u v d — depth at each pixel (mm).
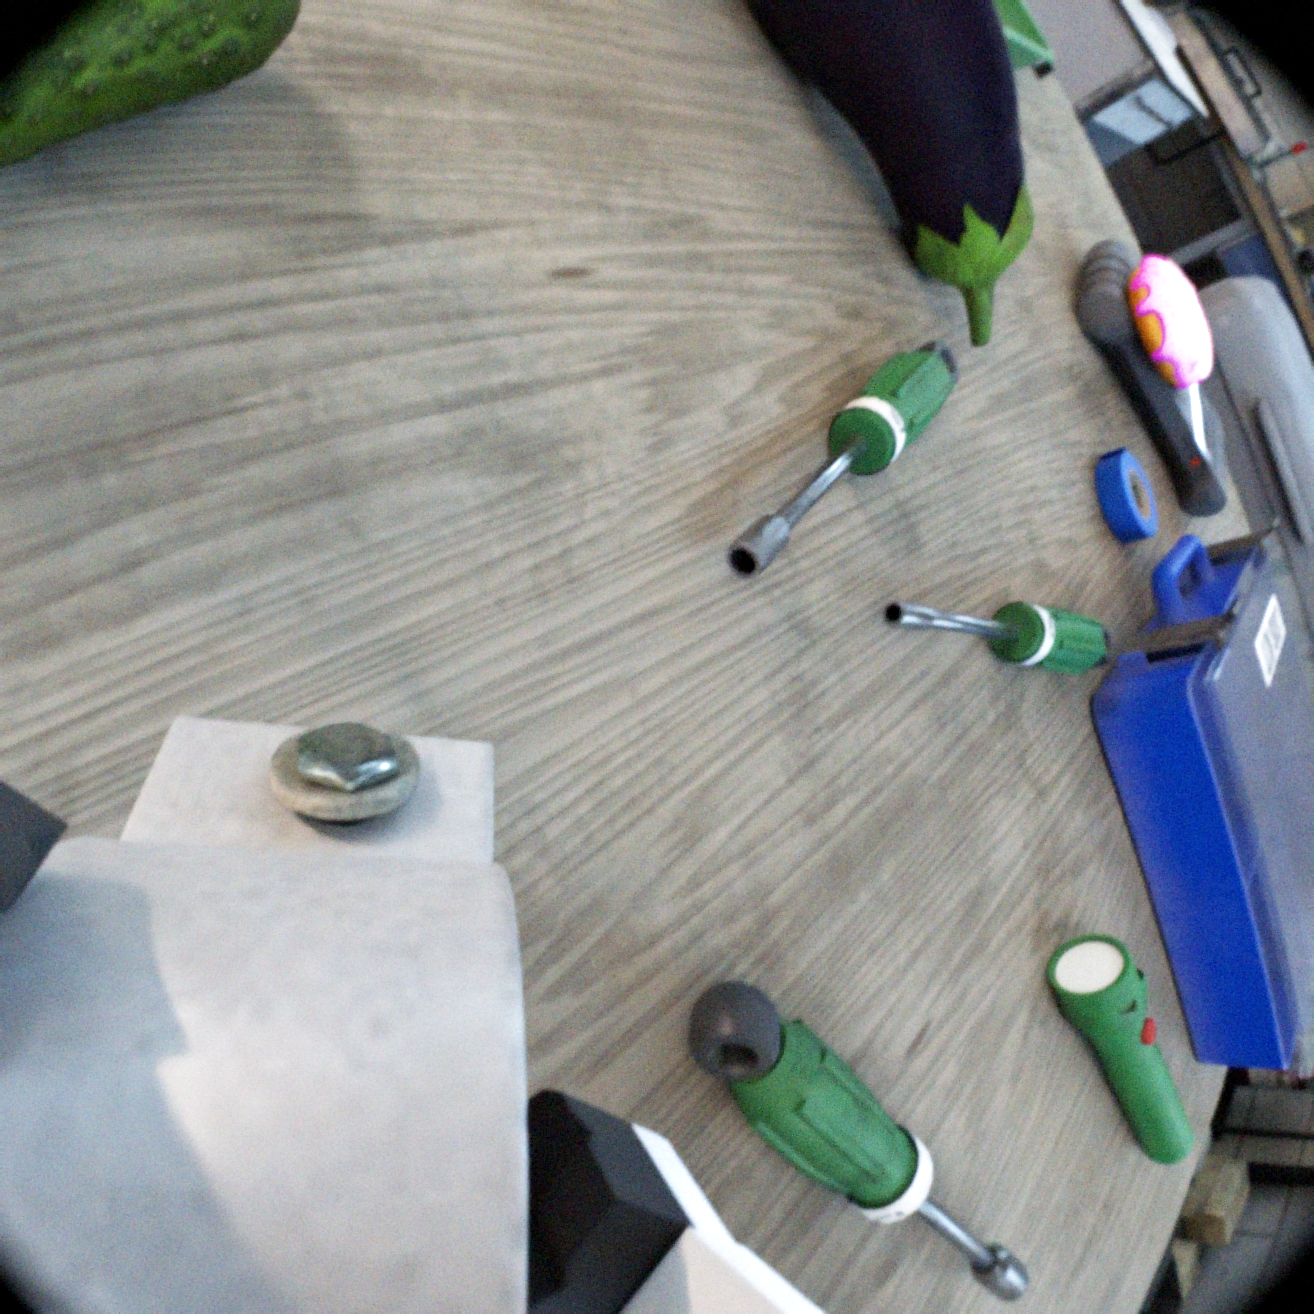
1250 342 802
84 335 155
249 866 62
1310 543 818
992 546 387
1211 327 823
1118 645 470
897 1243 252
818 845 264
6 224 147
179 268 171
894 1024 271
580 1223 58
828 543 302
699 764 239
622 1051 203
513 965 56
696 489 262
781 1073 200
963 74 314
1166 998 426
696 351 277
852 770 284
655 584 243
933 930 295
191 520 164
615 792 218
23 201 150
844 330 343
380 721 181
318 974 52
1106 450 534
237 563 168
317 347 189
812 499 270
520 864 196
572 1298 57
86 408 154
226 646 164
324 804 79
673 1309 57
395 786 84
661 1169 67
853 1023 258
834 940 260
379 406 197
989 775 342
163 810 79
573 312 244
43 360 149
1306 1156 1887
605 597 229
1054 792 378
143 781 149
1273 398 809
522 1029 52
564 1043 193
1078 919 371
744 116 333
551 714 210
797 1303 57
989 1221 285
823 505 305
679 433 263
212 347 173
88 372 155
